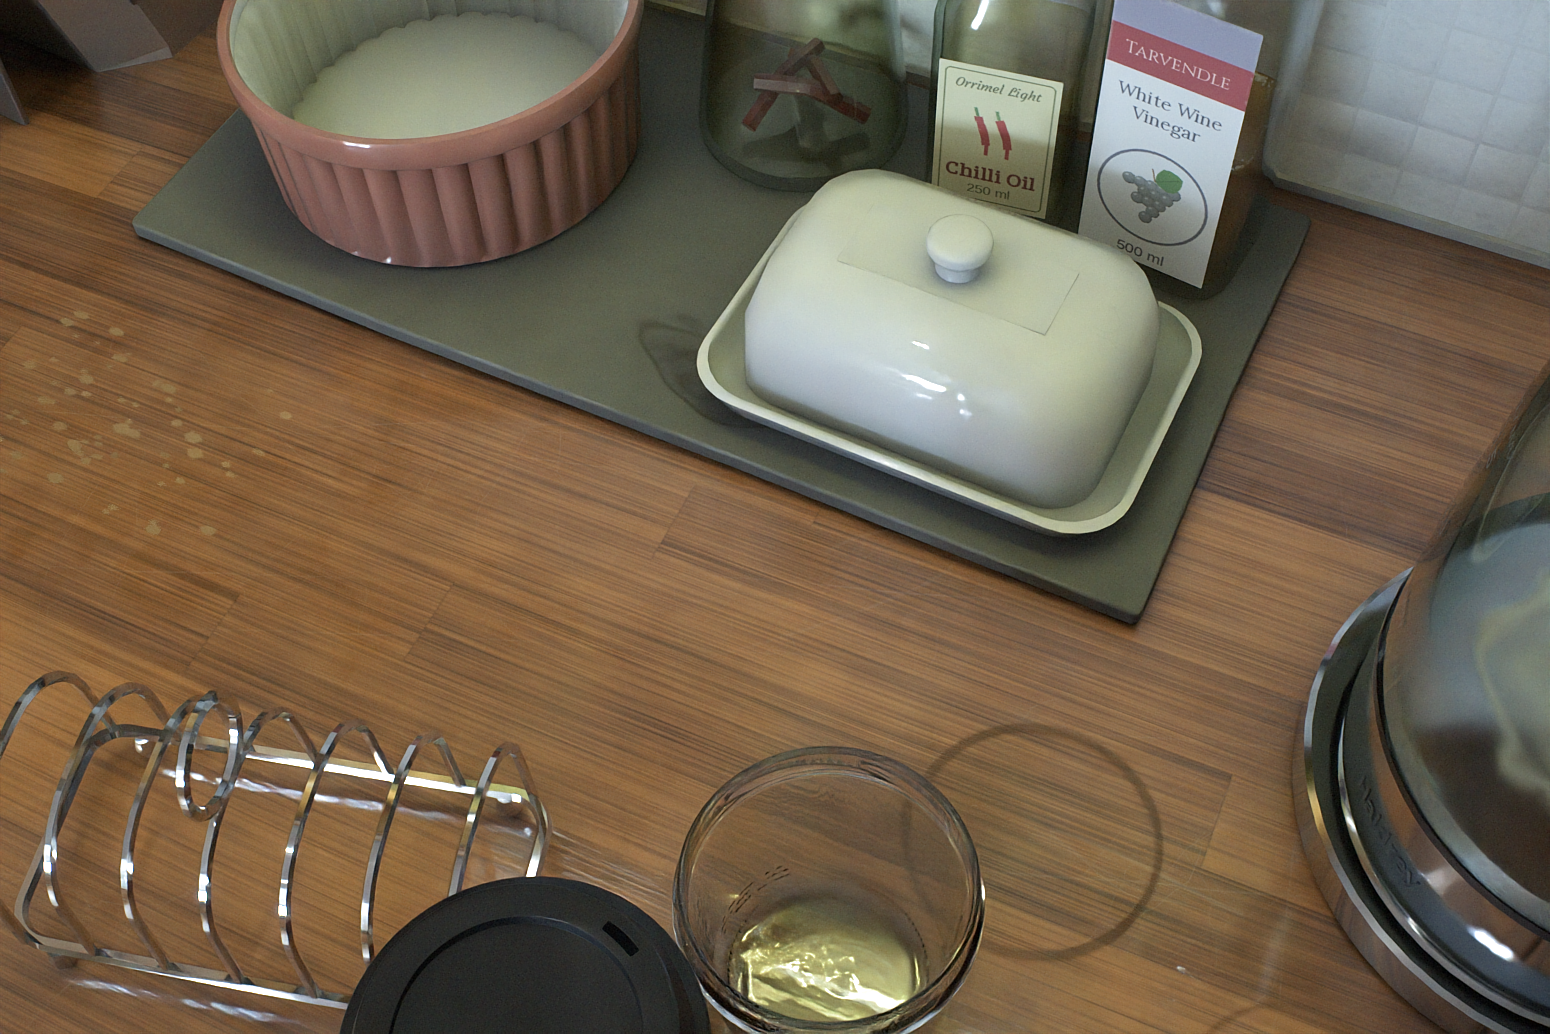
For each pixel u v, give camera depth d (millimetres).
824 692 558
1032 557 575
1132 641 566
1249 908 512
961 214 567
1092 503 578
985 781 538
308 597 583
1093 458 564
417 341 640
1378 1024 490
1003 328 558
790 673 562
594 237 664
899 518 585
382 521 601
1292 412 619
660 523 597
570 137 631
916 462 589
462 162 605
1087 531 564
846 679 560
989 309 562
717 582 583
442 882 523
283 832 534
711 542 592
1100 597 565
